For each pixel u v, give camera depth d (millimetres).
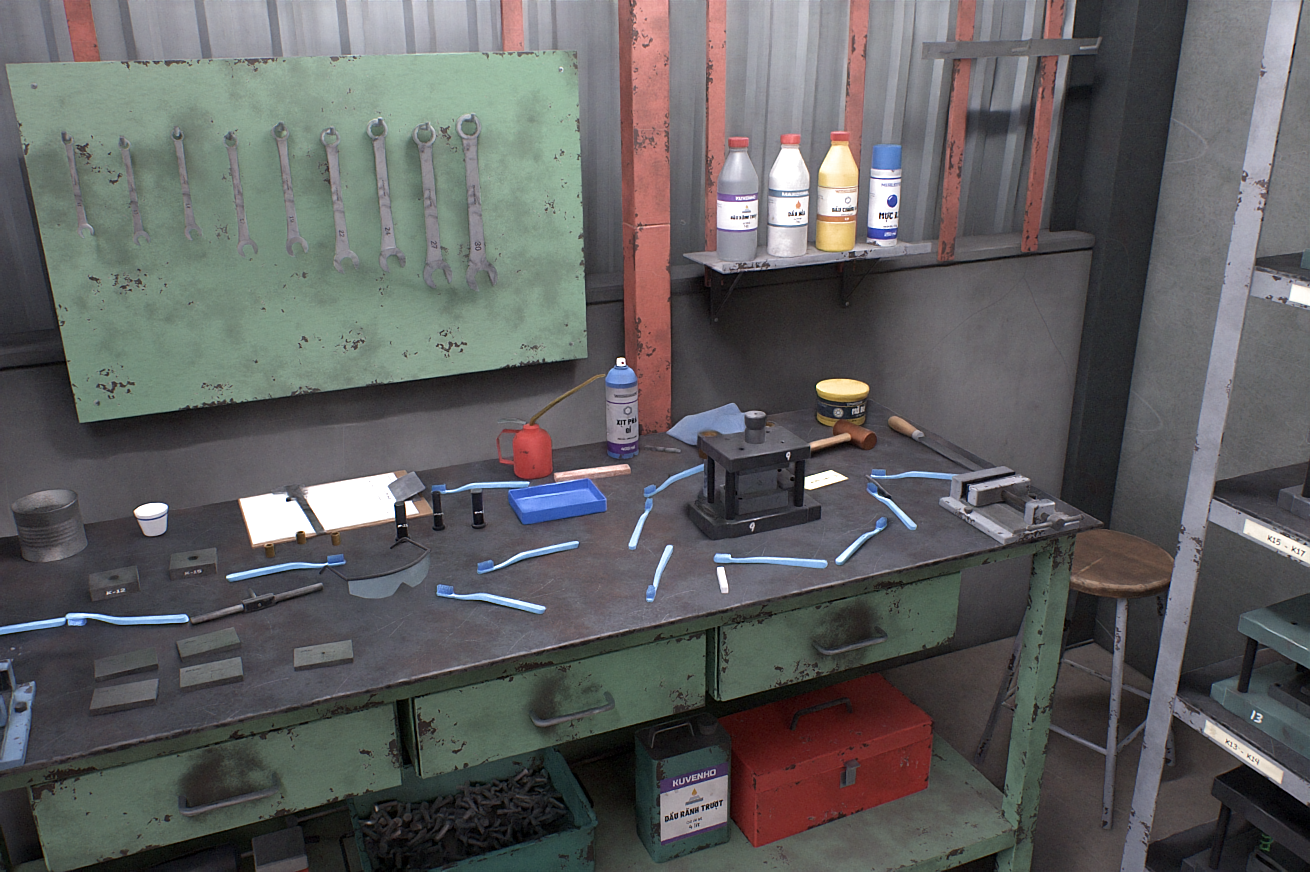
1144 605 3019
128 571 1818
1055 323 2925
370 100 2053
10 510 2077
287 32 2086
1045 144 2702
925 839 2210
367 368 2213
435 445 2363
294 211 2035
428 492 2155
